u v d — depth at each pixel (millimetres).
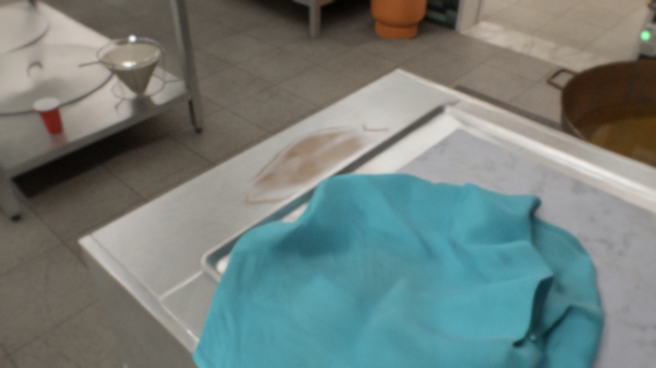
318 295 448
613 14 3350
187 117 2377
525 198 514
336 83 2629
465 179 591
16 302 1574
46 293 1601
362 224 511
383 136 660
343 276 464
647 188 567
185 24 1990
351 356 413
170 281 477
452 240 491
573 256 497
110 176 2043
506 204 497
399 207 528
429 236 511
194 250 507
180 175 2051
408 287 462
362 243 499
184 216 544
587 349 404
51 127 1876
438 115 695
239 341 412
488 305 408
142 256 501
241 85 2608
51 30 2608
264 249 461
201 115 2235
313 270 467
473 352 371
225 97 2516
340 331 426
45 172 2061
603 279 480
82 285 1625
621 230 529
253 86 2601
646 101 1423
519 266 439
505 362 360
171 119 2363
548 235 516
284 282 459
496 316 400
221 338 411
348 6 3430
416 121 669
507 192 574
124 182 2015
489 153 630
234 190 577
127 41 2997
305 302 444
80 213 1879
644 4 3487
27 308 1557
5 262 1697
